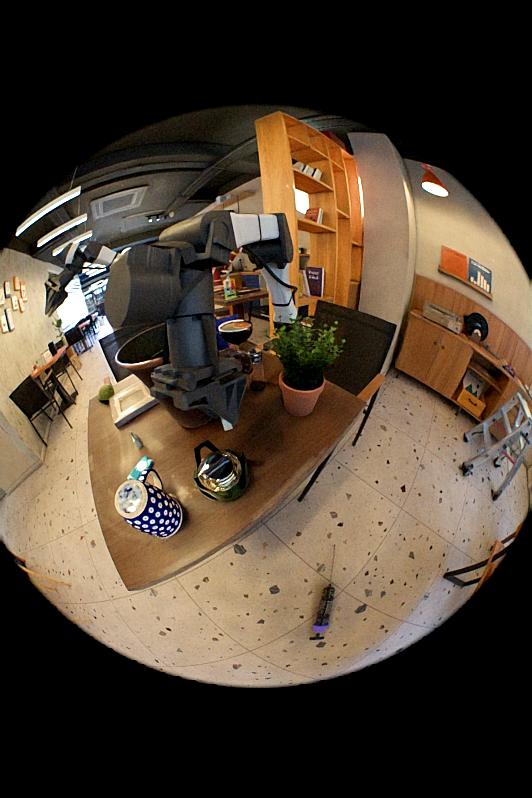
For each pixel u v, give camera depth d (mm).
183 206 2370
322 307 926
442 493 697
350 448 1136
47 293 218
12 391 641
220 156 751
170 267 123
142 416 441
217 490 256
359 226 1003
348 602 391
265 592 517
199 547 211
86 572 357
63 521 586
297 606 433
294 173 464
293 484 294
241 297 1531
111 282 100
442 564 306
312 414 417
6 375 531
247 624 356
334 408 426
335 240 921
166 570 171
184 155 560
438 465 867
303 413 405
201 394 177
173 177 1042
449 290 923
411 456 992
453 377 1071
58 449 1115
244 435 384
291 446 356
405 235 722
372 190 595
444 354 1084
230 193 2107
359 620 265
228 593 511
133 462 331
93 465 312
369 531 693
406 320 1570
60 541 433
